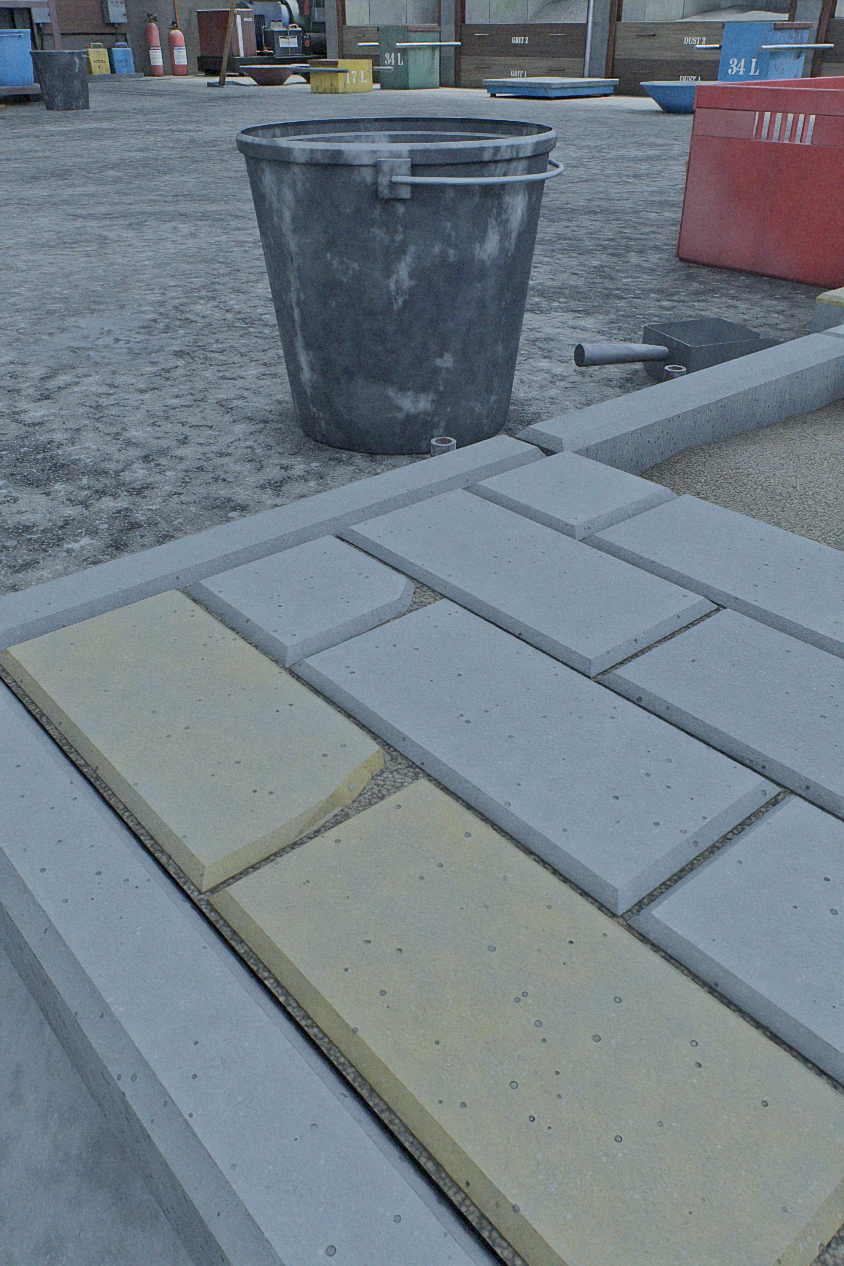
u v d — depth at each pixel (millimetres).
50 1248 316
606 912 330
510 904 325
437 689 432
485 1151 254
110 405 1104
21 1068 355
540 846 352
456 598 509
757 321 1403
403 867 340
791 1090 268
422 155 797
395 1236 236
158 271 1723
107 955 308
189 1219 265
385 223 833
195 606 496
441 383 929
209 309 1484
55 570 766
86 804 369
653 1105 264
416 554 543
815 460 777
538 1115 262
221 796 372
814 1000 292
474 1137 257
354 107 5408
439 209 831
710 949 309
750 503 709
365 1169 250
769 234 1617
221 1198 248
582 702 423
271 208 878
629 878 335
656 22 5923
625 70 6191
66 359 1261
